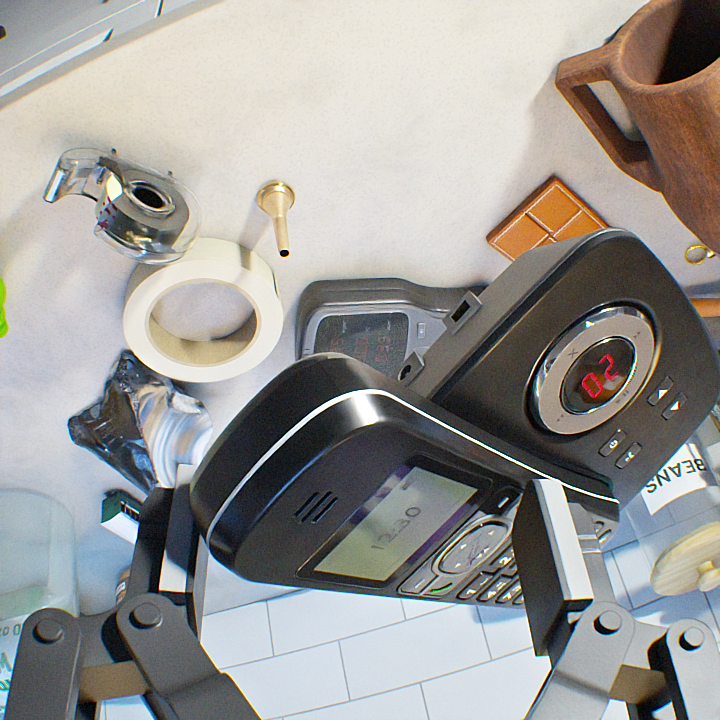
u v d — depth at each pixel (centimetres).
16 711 11.3
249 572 14.9
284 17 43.6
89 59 43.5
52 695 11.8
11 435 62.9
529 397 21.3
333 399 13.9
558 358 20.4
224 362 58.0
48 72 45.1
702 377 24.2
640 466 25.6
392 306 56.0
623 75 42.6
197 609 15.2
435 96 48.9
